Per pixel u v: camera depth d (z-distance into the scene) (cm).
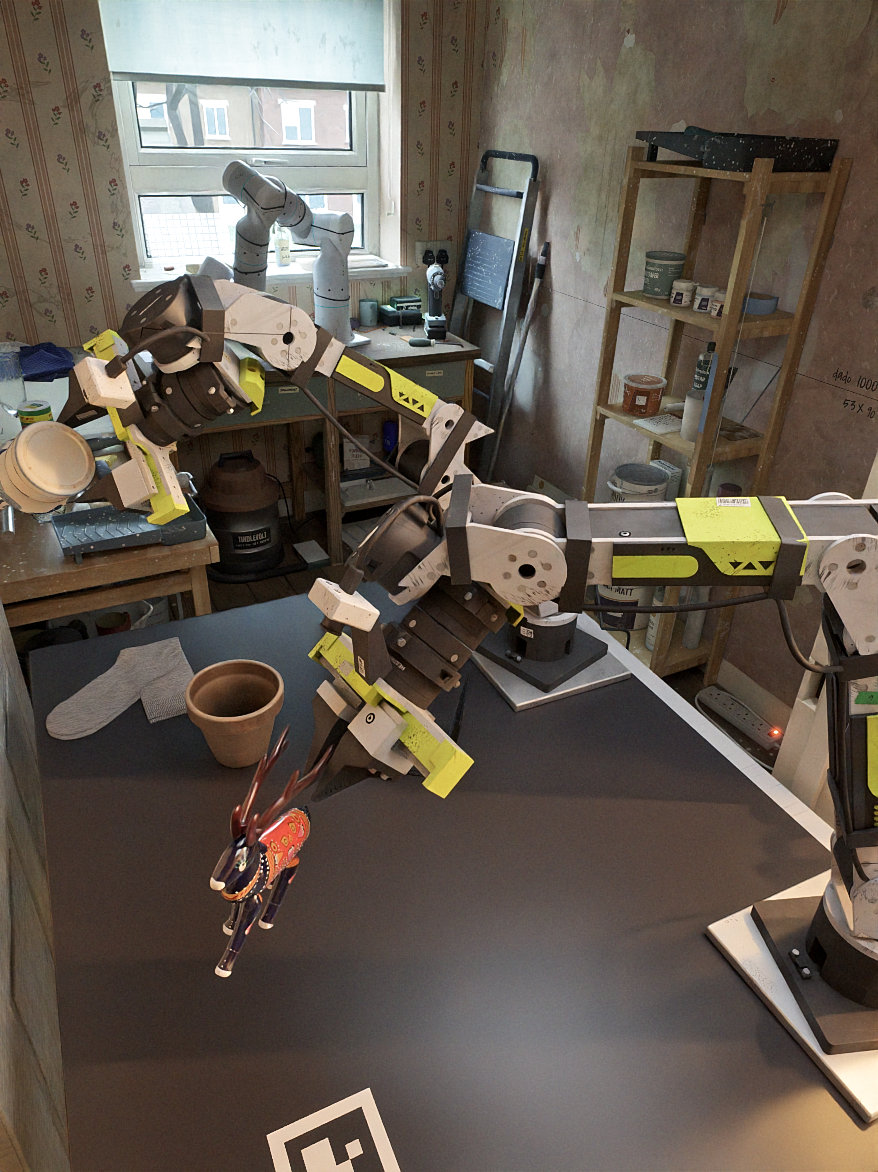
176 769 97.2
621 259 219.8
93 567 153.7
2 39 239.9
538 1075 68.0
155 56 264.7
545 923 80.6
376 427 356.4
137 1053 68.6
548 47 270.3
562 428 308.3
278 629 123.4
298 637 121.7
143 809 91.7
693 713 109.8
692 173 190.3
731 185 216.6
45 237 267.5
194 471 328.0
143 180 290.1
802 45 190.9
